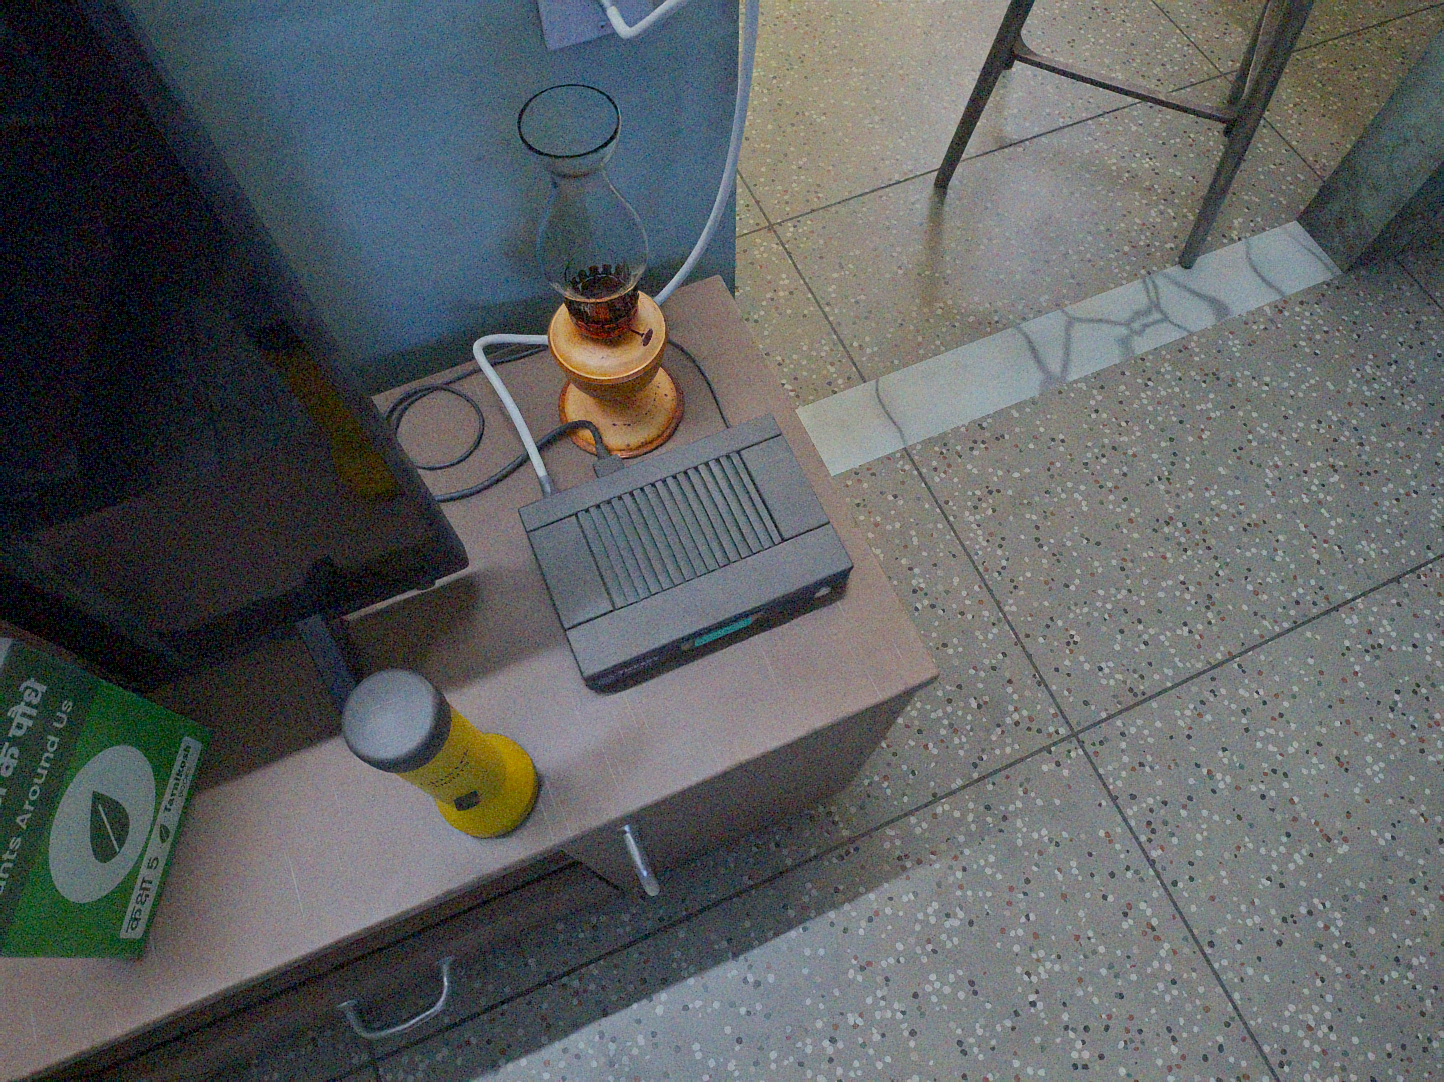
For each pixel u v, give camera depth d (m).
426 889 0.562
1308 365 1.380
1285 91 1.622
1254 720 1.158
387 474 0.475
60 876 0.472
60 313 0.315
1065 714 1.162
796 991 1.033
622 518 0.621
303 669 0.619
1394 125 1.286
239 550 0.478
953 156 1.466
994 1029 1.016
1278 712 1.162
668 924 1.062
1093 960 1.045
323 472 0.452
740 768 0.604
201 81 0.491
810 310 1.421
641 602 0.596
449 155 0.596
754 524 0.619
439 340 0.742
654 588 0.600
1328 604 1.222
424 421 0.699
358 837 0.574
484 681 0.616
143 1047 0.745
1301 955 1.045
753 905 1.070
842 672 0.618
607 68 0.589
